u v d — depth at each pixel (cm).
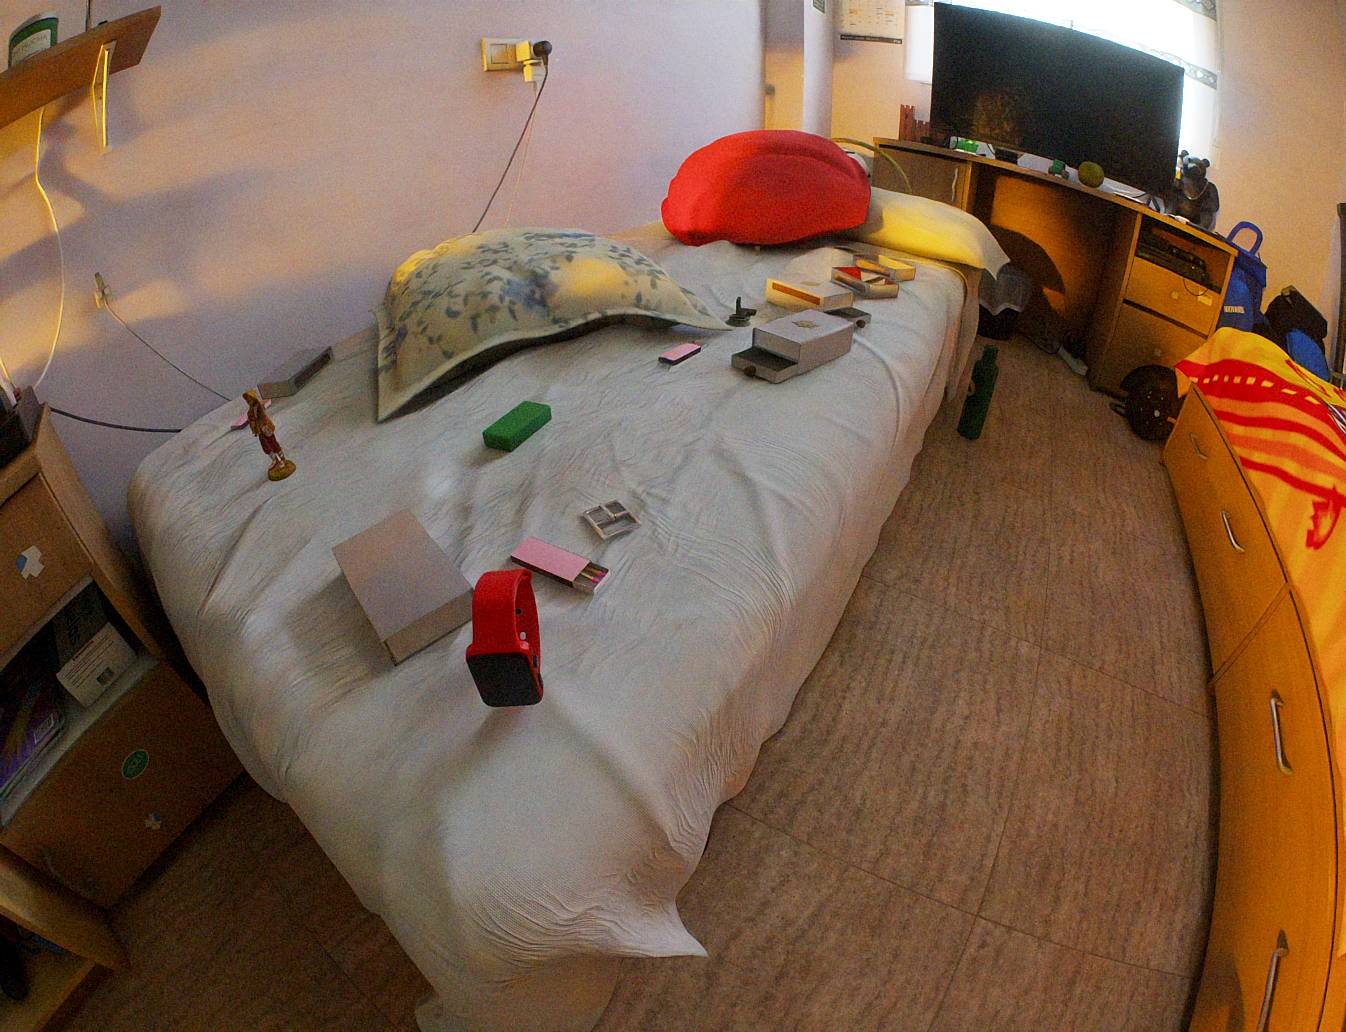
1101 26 99.5
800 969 50.2
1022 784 64.6
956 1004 43.4
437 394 60.6
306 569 38.8
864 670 82.6
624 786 28.3
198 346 66.8
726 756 39.6
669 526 41.5
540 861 24.4
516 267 63.7
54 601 34.3
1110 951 42.4
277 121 59.8
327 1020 41.7
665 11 116.8
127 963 37.0
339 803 25.5
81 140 32.2
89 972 31.1
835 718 76.5
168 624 66.6
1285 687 44.3
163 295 57.7
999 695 76.6
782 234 107.4
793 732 75.3
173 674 50.4
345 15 56.9
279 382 64.1
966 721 73.8
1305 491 48.8
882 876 58.0
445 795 25.6
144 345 58.0
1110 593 90.5
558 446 49.3
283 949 47.8
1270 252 109.0
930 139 149.4
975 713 74.7
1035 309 195.1
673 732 31.2
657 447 49.2
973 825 61.3
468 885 22.5
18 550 29.3
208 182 55.5
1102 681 75.5
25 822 28.9
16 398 34.7
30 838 29.2
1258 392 68.9
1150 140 106.8
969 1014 42.0
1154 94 94.2
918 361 71.4
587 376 61.7
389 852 23.5
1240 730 53.0
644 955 29.9
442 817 24.6
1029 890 52.6
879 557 101.7
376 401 60.8
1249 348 76.9
